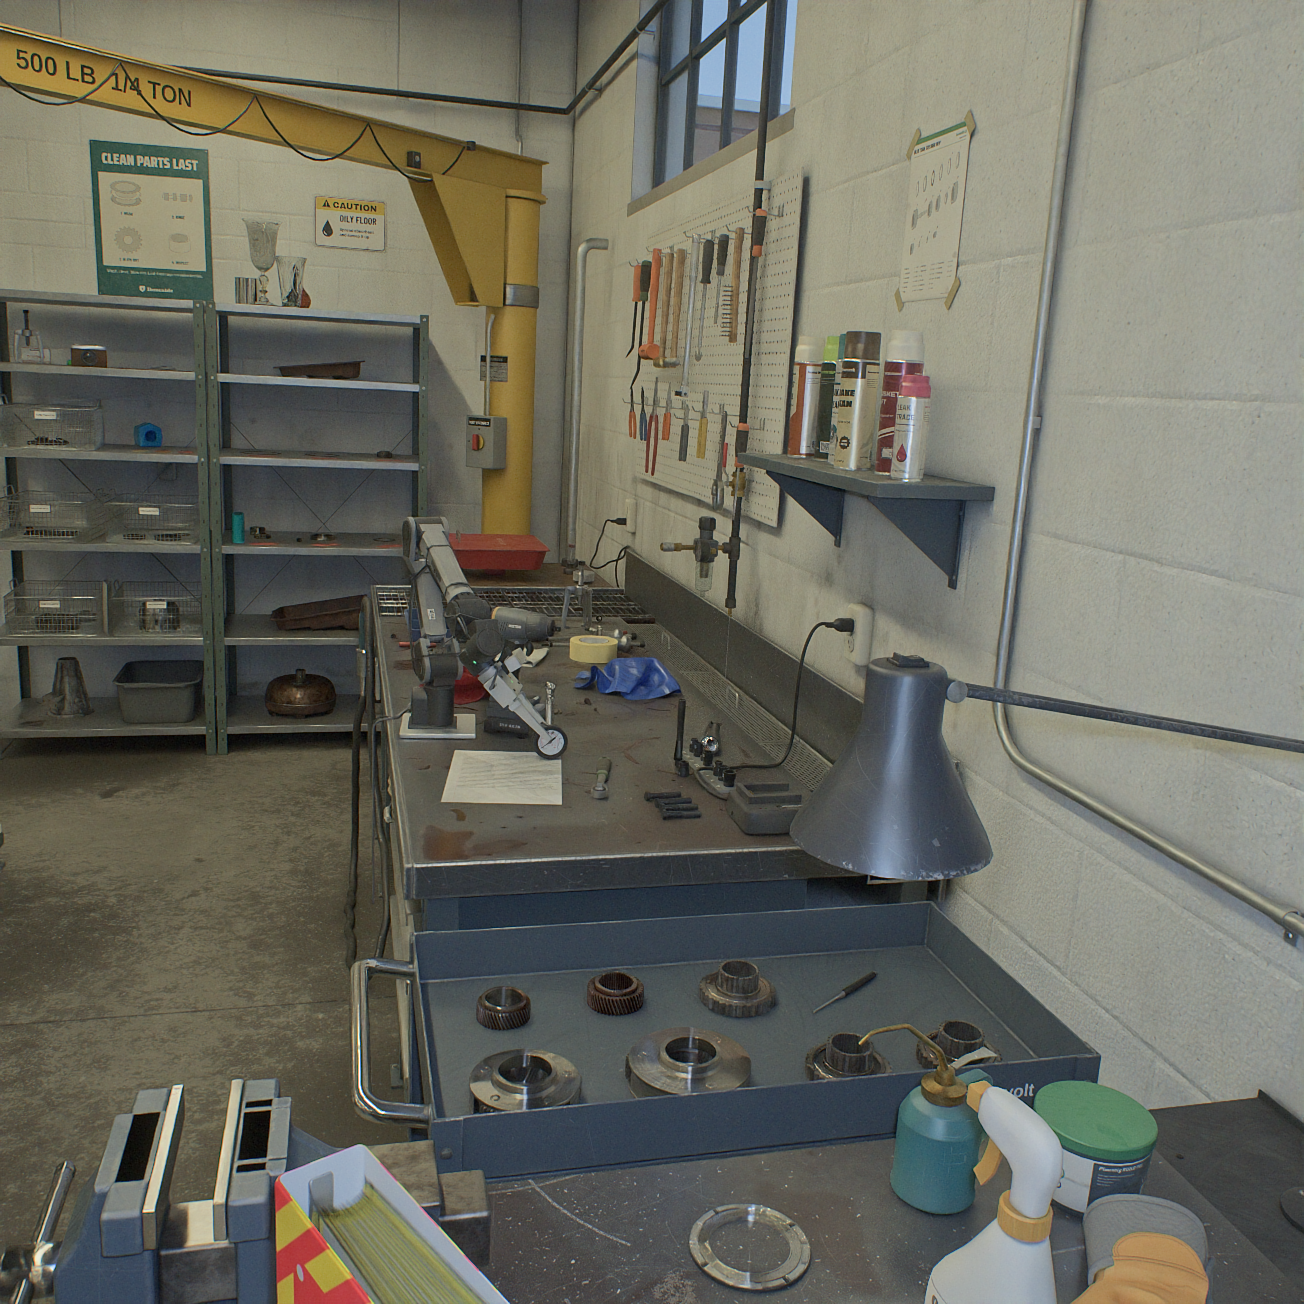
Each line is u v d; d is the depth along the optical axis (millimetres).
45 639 4753
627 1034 1509
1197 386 1439
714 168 3314
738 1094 1280
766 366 2841
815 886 2621
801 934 1739
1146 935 1535
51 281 4967
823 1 2557
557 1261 1029
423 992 1584
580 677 2992
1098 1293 973
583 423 5157
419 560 2508
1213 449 1413
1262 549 1339
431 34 5105
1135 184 1551
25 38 3485
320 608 5367
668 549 2947
